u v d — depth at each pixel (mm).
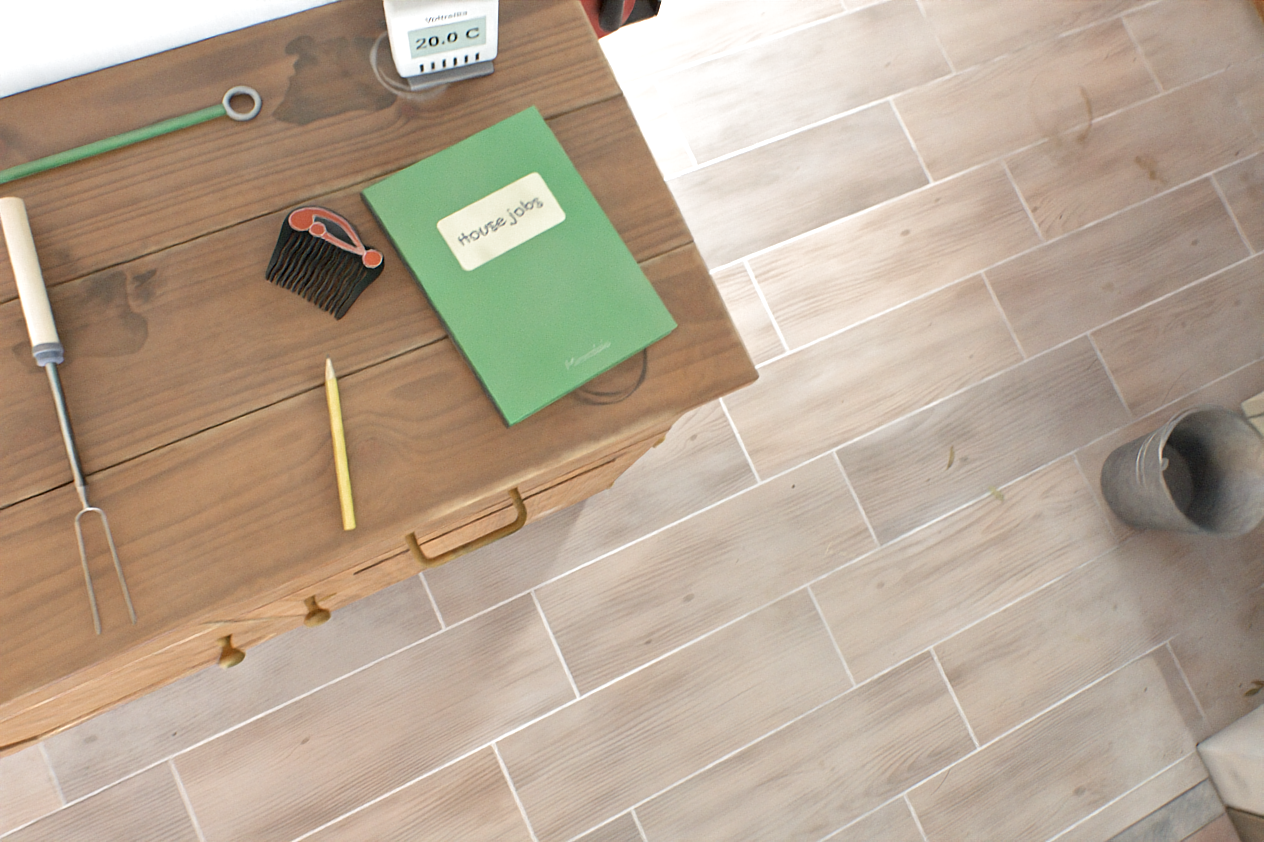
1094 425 1773
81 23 626
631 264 706
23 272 622
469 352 672
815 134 1773
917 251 1769
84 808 1362
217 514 636
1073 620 1696
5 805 1345
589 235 704
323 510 648
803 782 1557
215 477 639
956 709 1627
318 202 685
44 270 643
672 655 1554
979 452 1720
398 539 810
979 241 1797
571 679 1519
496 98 724
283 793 1413
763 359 1675
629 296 701
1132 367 1811
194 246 664
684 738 1534
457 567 1516
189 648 1001
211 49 691
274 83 695
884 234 1763
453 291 678
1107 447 1770
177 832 1379
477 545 787
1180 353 1836
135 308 649
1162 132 1921
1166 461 1540
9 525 612
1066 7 1932
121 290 650
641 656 1545
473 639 1501
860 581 1635
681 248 731
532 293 688
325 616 961
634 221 727
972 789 1607
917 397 1716
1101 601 1712
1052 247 1825
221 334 657
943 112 1833
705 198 1709
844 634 1614
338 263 672
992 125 1849
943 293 1764
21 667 599
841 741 1580
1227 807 1683
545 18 744
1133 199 1879
